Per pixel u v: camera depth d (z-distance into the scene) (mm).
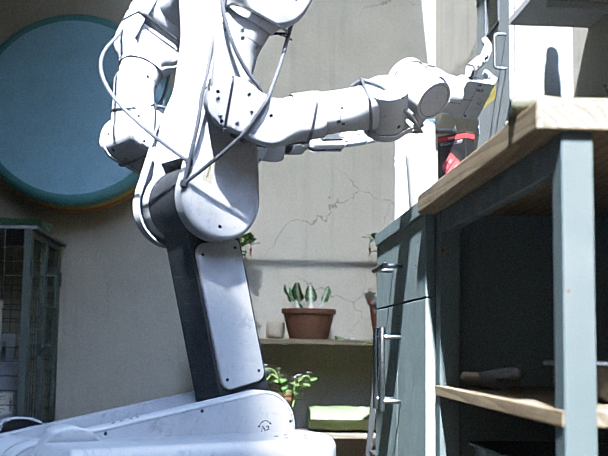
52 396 4275
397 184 2473
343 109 1857
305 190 4507
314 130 1851
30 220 3854
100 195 4186
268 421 1899
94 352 4372
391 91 1875
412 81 1912
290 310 4194
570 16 2495
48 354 4193
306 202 4501
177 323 4409
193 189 1839
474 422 1850
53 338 4301
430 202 1754
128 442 1661
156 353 4389
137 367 4378
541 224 1897
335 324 4453
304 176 4513
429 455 1840
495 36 2733
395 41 4605
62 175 4184
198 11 1986
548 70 2700
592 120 1145
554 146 1175
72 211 4327
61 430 1647
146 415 1792
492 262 1884
